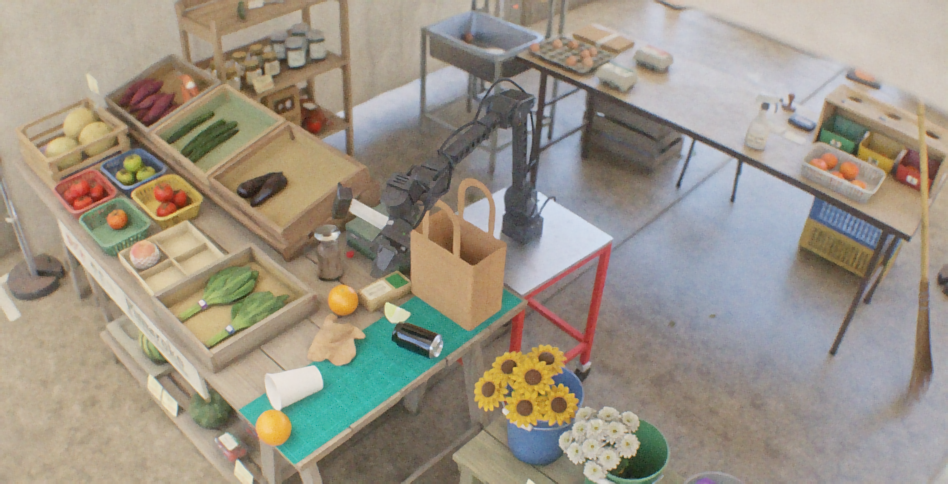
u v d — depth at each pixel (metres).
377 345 1.963
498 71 3.557
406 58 4.276
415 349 1.910
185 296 2.048
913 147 2.797
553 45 3.385
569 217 2.506
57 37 2.727
